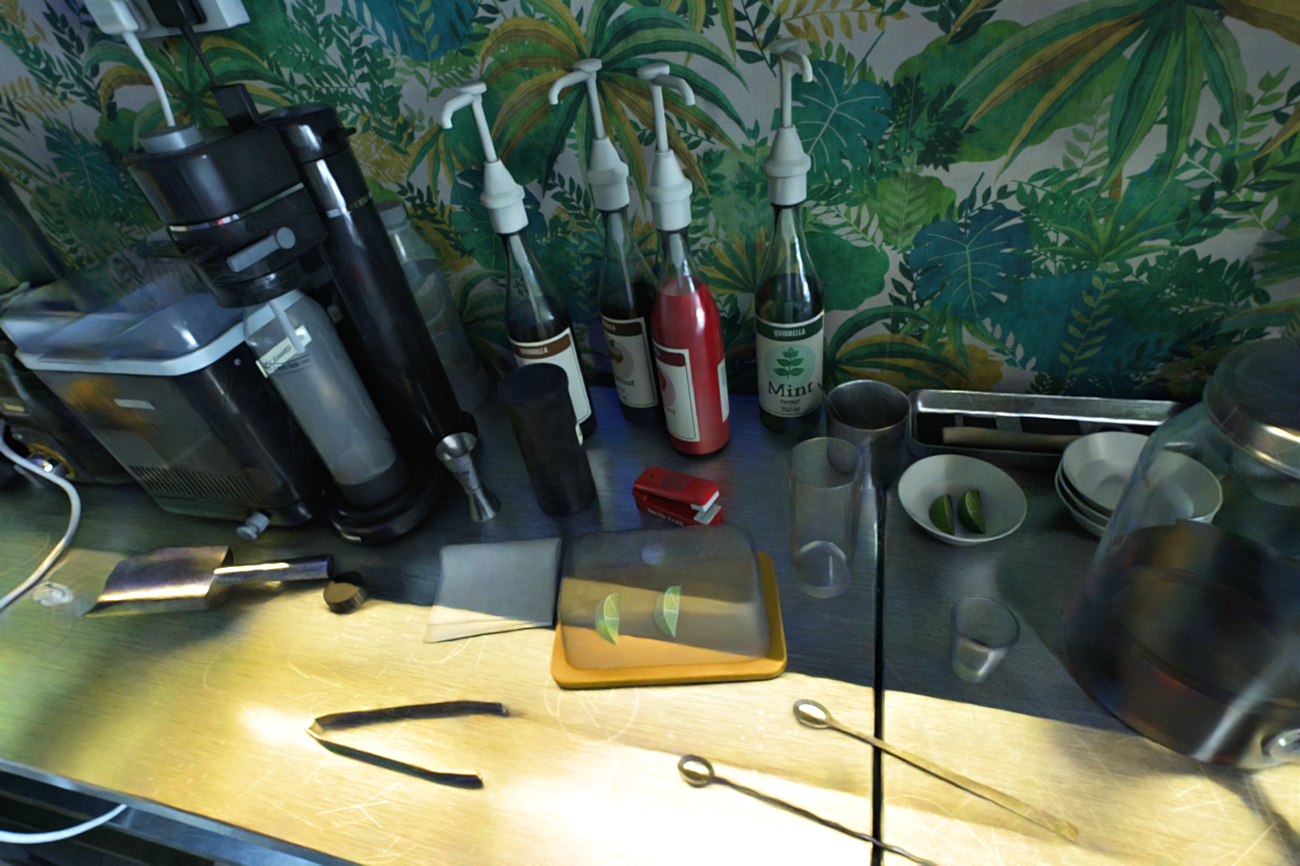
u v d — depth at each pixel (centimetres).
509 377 66.1
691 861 44.7
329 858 48.5
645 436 81.6
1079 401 71.9
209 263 53.0
